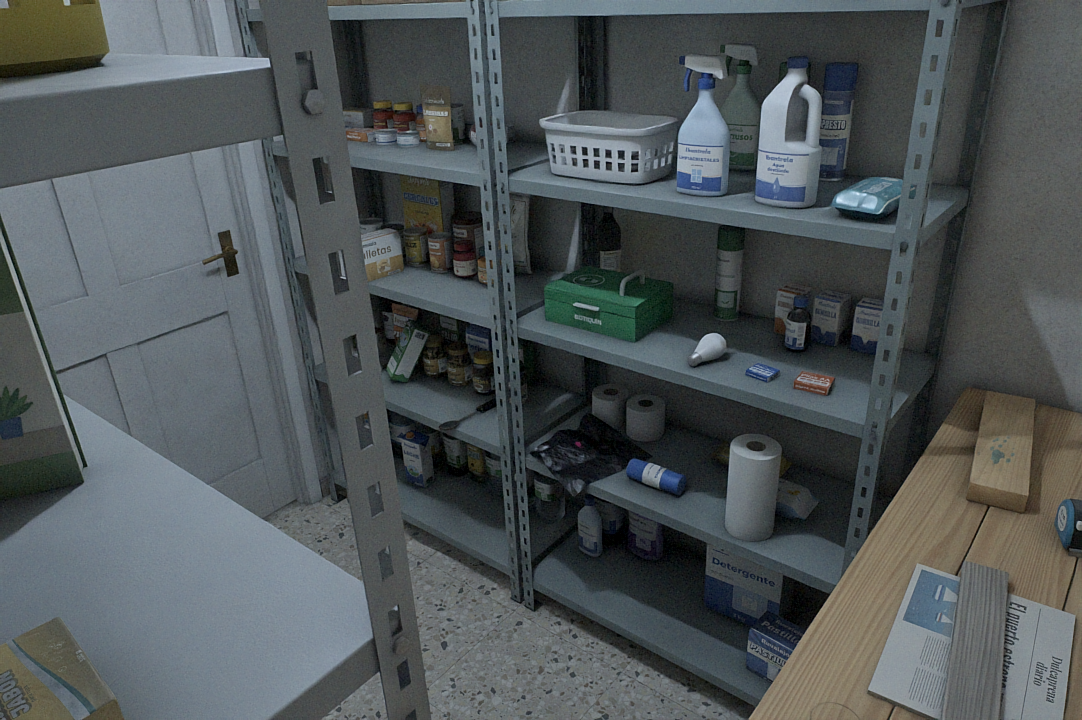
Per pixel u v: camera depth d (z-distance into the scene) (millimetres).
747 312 2046
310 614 547
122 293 2310
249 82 363
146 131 333
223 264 2538
